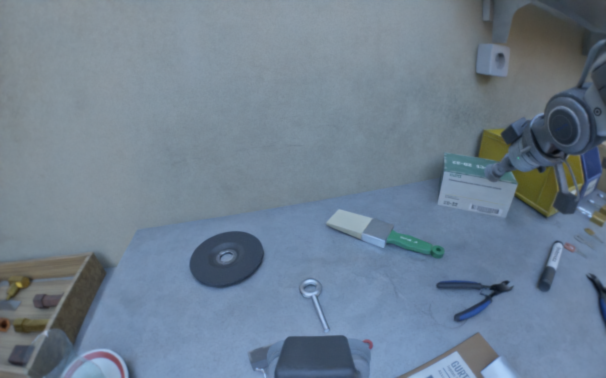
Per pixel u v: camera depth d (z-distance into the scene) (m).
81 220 0.422
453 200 0.457
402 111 0.488
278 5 0.350
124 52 0.321
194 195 0.465
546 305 0.232
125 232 0.462
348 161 0.512
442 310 0.266
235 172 0.465
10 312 0.305
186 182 0.450
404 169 0.555
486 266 0.316
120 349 0.226
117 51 0.316
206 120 0.409
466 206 0.448
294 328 0.268
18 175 0.337
